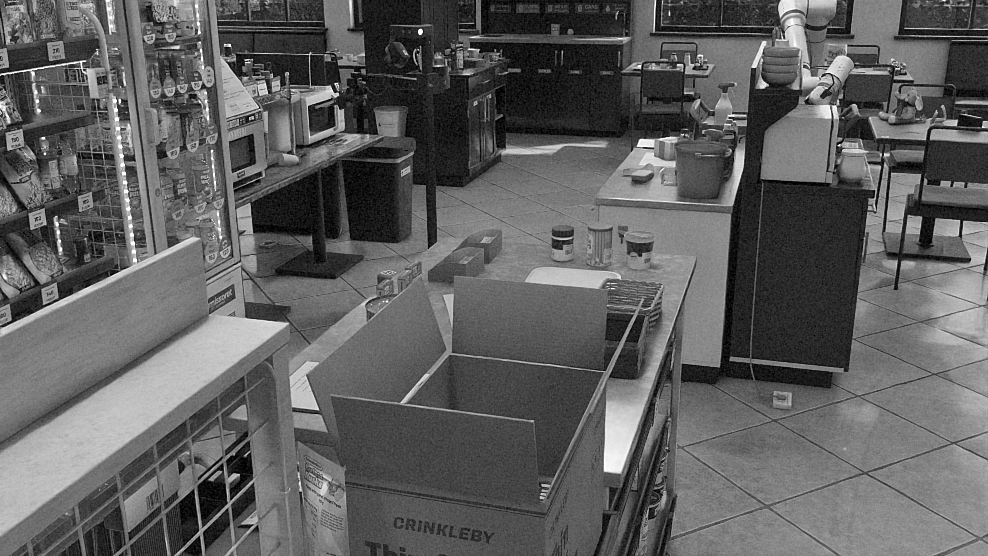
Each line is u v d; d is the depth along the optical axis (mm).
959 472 3377
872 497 3230
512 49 9320
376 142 5569
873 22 8798
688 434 3661
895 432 3658
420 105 7350
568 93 9292
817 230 3830
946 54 8703
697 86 9432
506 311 1514
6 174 3241
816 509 3165
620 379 2001
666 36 9373
